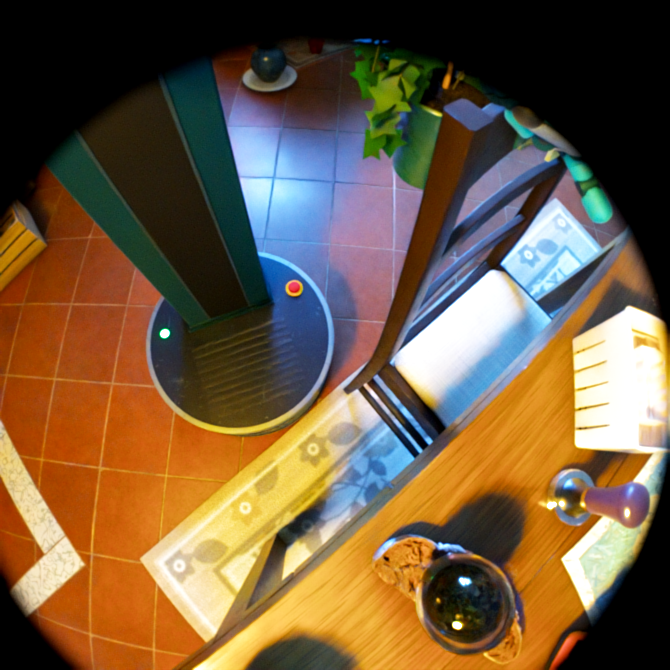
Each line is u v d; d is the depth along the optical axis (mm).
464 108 191
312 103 1303
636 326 274
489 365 619
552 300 887
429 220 280
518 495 304
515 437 314
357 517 334
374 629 283
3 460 1030
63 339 1108
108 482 1029
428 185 252
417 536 284
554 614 285
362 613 285
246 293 790
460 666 277
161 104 304
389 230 1196
